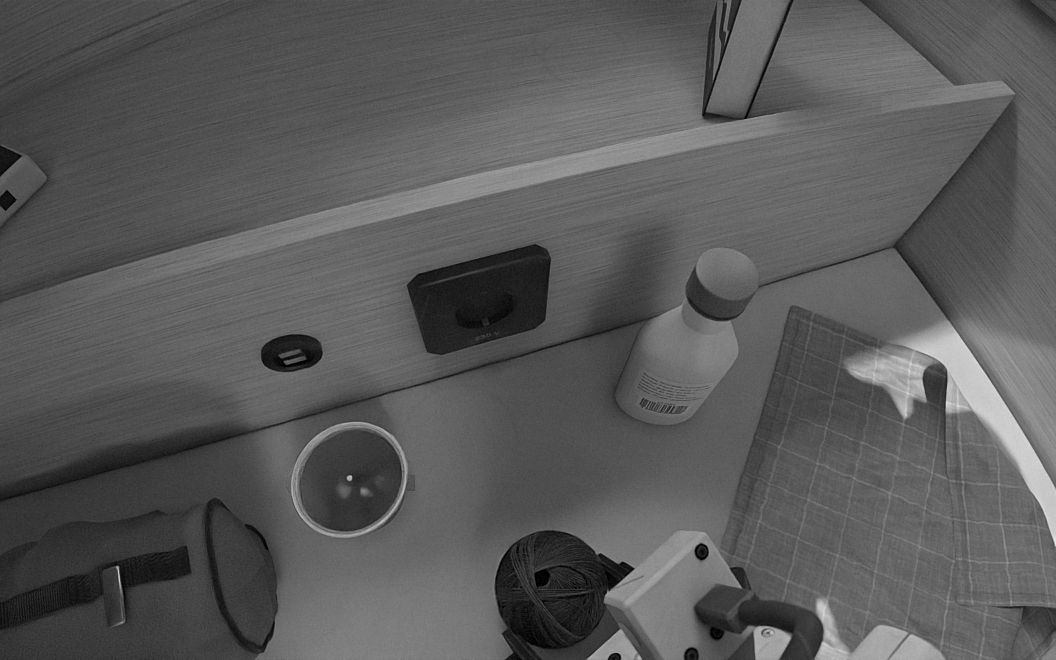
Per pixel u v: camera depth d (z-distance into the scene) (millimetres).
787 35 396
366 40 383
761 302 449
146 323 259
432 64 367
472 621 328
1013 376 395
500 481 373
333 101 347
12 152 294
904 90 367
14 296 269
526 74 361
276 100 348
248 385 338
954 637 312
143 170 316
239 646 248
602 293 383
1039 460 376
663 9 408
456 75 360
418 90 352
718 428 393
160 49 385
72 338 249
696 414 399
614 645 235
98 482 366
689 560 157
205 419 356
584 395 406
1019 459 377
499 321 354
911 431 388
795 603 331
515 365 418
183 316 265
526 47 378
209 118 340
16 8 314
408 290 302
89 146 330
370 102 346
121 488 365
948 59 377
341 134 330
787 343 428
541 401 403
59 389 278
